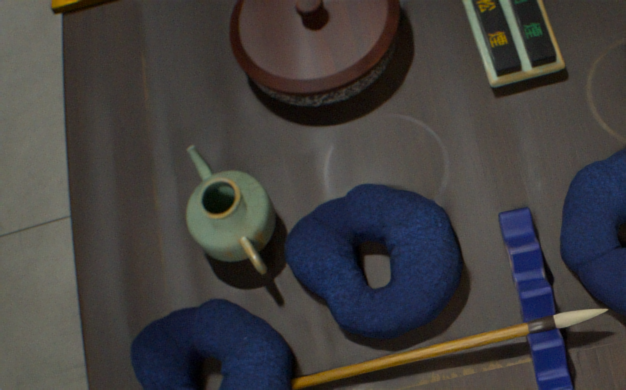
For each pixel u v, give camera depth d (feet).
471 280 2.607
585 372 2.565
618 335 2.586
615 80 2.735
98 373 2.533
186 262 2.600
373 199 2.551
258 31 2.609
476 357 2.566
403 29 2.754
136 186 2.643
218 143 2.672
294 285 2.593
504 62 2.650
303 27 2.612
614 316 2.596
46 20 5.644
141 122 2.683
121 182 2.645
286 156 2.667
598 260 2.541
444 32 2.754
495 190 2.659
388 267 2.609
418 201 2.551
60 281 5.297
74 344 5.226
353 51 2.601
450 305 2.592
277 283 2.593
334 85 2.594
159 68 2.718
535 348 2.464
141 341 2.447
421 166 2.669
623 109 2.717
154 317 2.568
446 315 2.586
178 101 2.697
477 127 2.696
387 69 2.727
